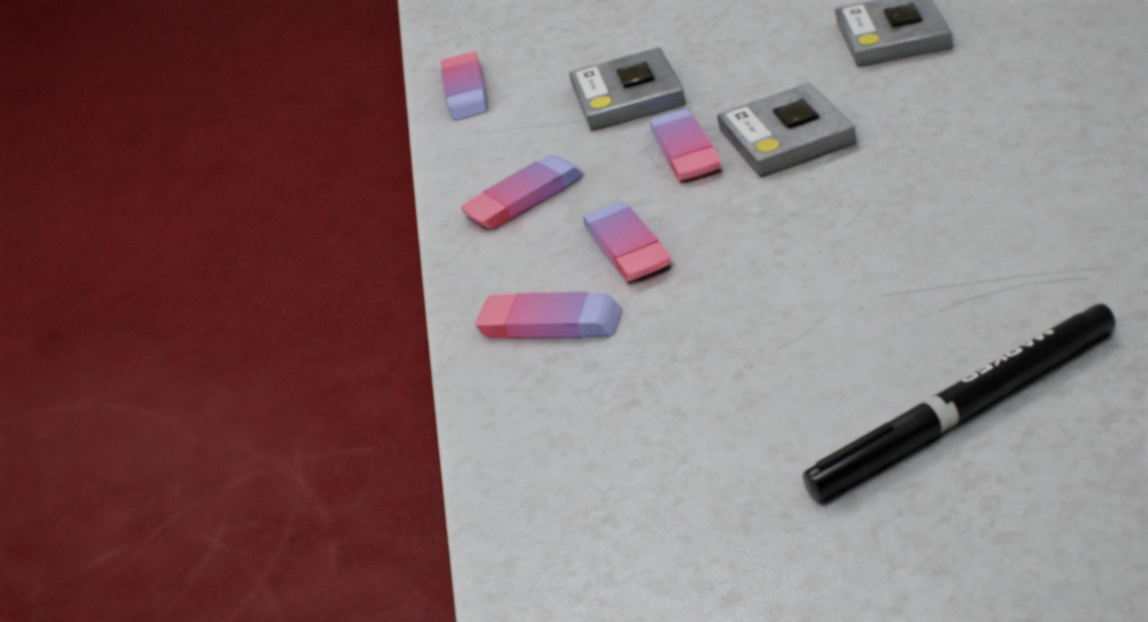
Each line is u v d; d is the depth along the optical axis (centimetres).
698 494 54.9
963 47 75.5
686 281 64.9
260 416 188.2
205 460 183.6
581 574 53.0
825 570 50.8
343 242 215.5
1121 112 68.3
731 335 61.5
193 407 192.5
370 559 164.6
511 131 77.8
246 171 237.7
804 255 64.7
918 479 53.2
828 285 62.8
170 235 227.3
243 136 247.2
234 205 230.2
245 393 192.5
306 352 196.7
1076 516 50.3
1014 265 61.3
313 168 233.9
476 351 64.1
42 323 215.6
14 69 291.1
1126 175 64.5
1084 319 56.0
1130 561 48.3
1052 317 58.4
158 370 200.4
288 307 205.6
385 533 167.4
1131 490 50.7
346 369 192.2
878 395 57.0
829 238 65.3
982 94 71.8
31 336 213.6
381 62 257.7
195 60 274.8
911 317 60.1
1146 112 67.9
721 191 69.7
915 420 53.8
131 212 235.4
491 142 77.3
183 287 215.1
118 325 211.0
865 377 57.9
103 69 281.0
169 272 219.1
